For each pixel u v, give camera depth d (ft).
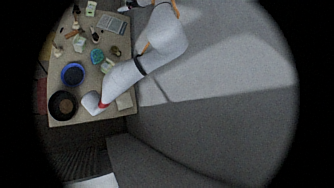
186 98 1.390
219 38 0.892
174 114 1.632
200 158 1.253
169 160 1.800
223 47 0.880
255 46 0.626
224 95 0.950
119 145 2.863
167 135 1.854
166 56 0.811
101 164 2.609
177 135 1.619
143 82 2.471
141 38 2.397
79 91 1.791
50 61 1.331
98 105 1.102
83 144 3.260
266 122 0.621
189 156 1.426
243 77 0.772
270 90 0.585
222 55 0.907
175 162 1.697
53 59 1.380
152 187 1.102
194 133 1.323
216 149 1.052
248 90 0.747
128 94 2.481
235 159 0.852
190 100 1.335
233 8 0.672
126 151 2.400
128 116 4.010
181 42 0.684
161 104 1.911
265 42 0.545
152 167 1.617
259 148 0.657
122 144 2.941
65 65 1.587
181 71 1.411
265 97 0.625
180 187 1.047
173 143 1.727
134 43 2.828
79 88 1.795
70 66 1.645
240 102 0.819
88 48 1.953
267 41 0.528
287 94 0.465
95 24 2.046
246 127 0.776
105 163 2.693
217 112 1.032
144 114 2.614
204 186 0.975
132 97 2.625
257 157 0.661
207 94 1.117
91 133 3.577
